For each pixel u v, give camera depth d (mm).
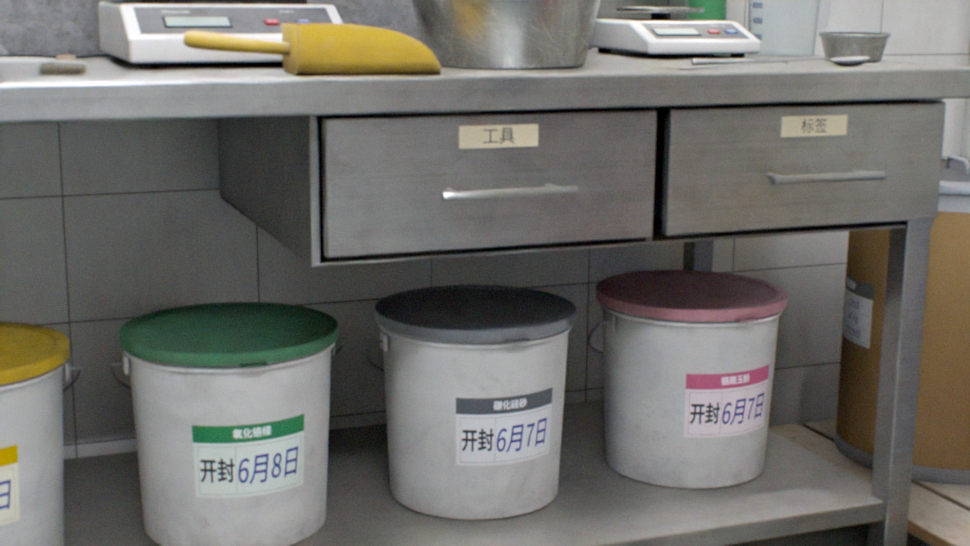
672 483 2019
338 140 1545
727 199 1747
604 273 2480
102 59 1843
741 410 2003
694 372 1972
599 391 2524
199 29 1646
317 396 1796
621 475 2071
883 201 1837
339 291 2301
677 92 1666
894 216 1849
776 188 1771
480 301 1994
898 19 2605
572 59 1727
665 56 2064
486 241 1636
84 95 1414
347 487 2011
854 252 2348
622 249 2483
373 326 2336
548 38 1687
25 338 1763
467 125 1598
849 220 1823
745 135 1739
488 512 1889
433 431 1872
